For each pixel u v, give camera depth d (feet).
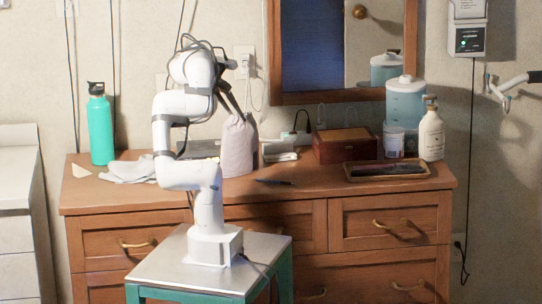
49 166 12.547
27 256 11.298
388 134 12.144
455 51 12.656
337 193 11.598
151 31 12.196
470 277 14.092
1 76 12.077
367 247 11.919
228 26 12.333
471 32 12.608
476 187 13.637
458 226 13.790
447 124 13.256
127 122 12.525
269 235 11.087
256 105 12.731
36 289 11.449
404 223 11.784
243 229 11.603
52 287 12.676
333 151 12.150
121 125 12.525
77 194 11.411
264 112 12.779
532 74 12.649
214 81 10.345
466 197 13.662
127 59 12.262
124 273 11.511
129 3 12.041
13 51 12.002
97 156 12.079
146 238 11.440
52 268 12.823
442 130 12.192
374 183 11.717
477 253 13.982
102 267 11.441
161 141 10.222
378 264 12.048
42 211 12.210
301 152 12.519
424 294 12.293
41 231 11.975
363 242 11.888
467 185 13.604
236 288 10.075
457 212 13.716
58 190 12.670
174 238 11.012
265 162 12.239
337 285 12.051
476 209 13.749
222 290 10.039
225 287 10.091
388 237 11.921
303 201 11.583
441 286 12.264
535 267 14.214
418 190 11.760
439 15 12.736
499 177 13.644
